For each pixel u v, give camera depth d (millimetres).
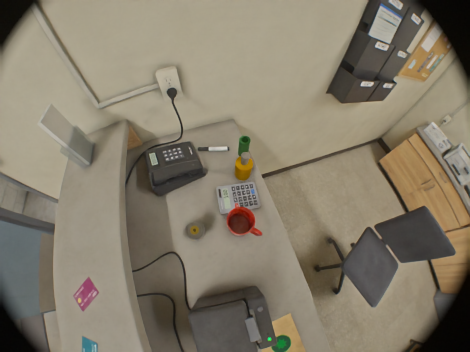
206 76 500
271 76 570
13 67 179
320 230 1315
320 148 1404
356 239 1244
